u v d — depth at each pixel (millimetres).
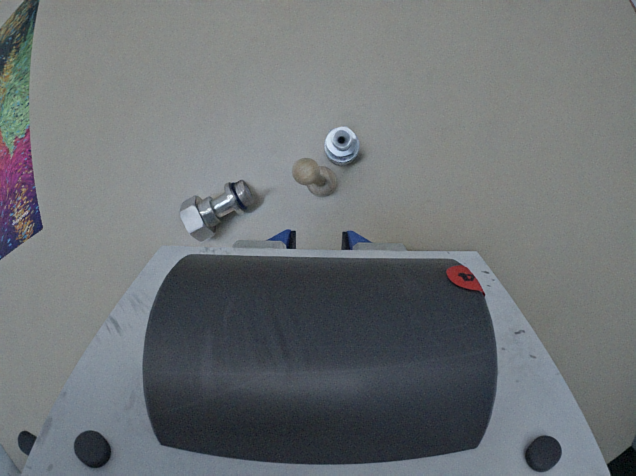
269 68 242
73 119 258
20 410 328
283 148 248
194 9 238
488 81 230
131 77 249
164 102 250
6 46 254
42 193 270
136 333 54
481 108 233
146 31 243
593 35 209
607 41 207
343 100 241
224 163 253
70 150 262
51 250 276
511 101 230
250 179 253
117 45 246
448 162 241
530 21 217
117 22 243
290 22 236
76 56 250
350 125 243
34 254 280
